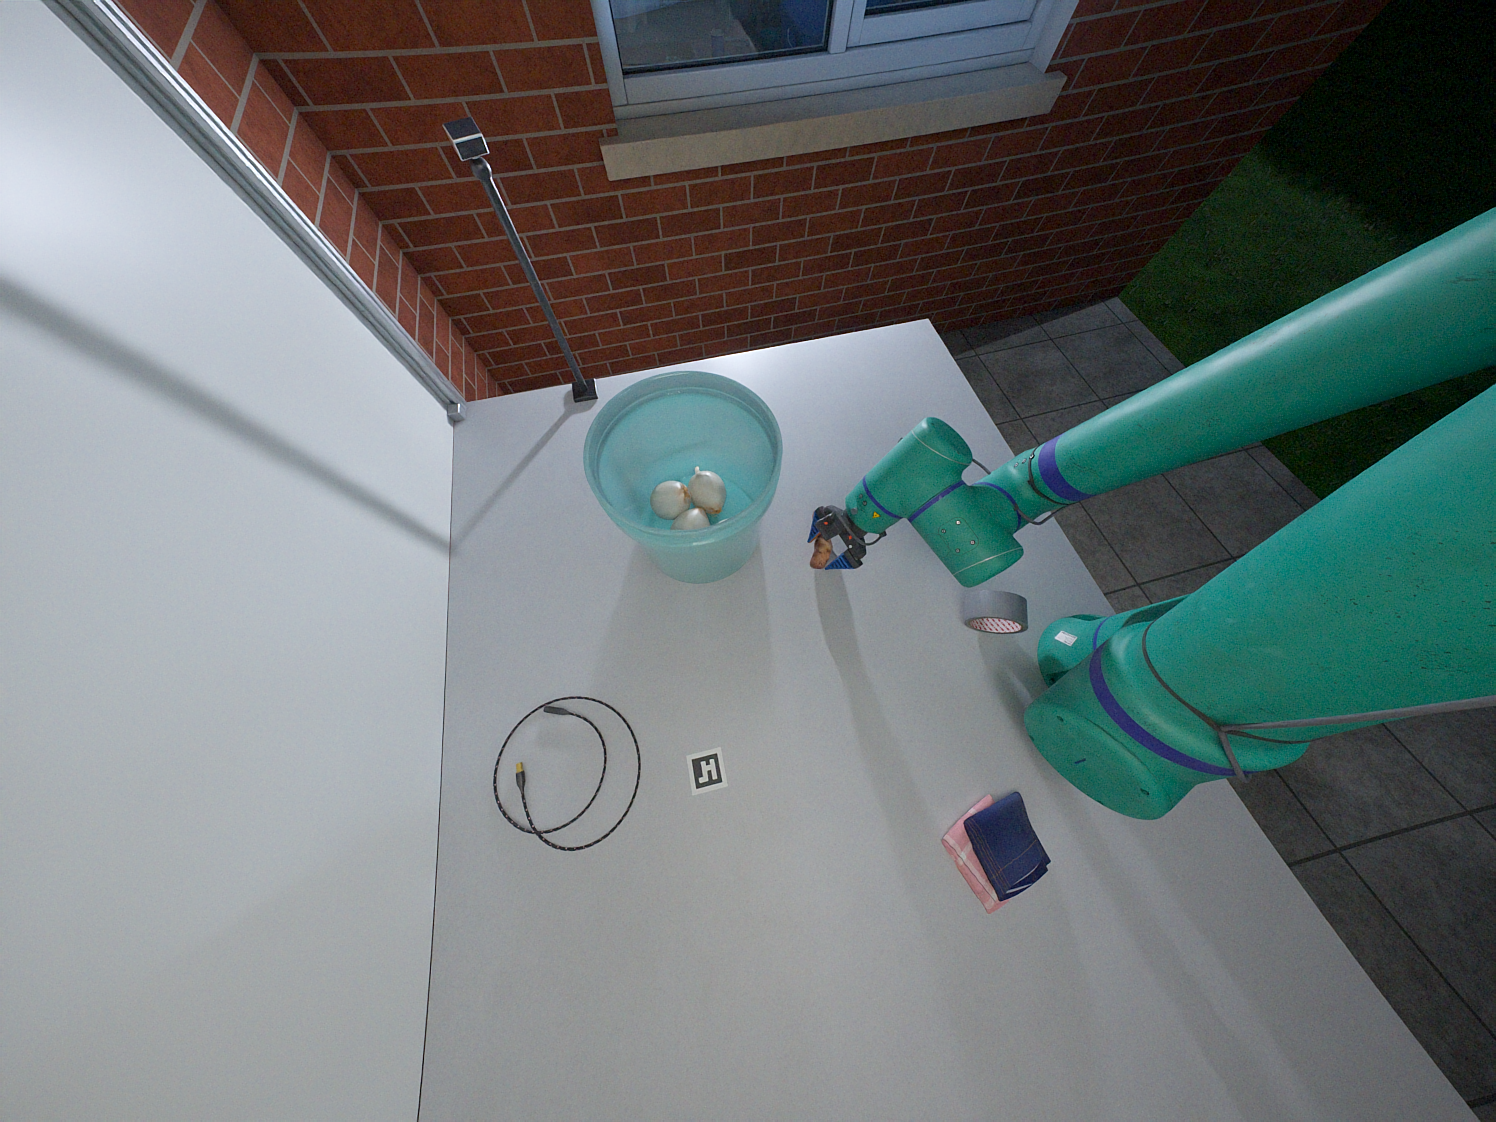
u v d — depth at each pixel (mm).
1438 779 1408
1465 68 3300
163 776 377
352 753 545
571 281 1491
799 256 1638
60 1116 311
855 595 820
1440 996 1204
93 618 359
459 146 581
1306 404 352
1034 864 631
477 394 1556
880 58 1264
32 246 388
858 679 755
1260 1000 593
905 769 697
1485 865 1322
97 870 336
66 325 391
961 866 629
